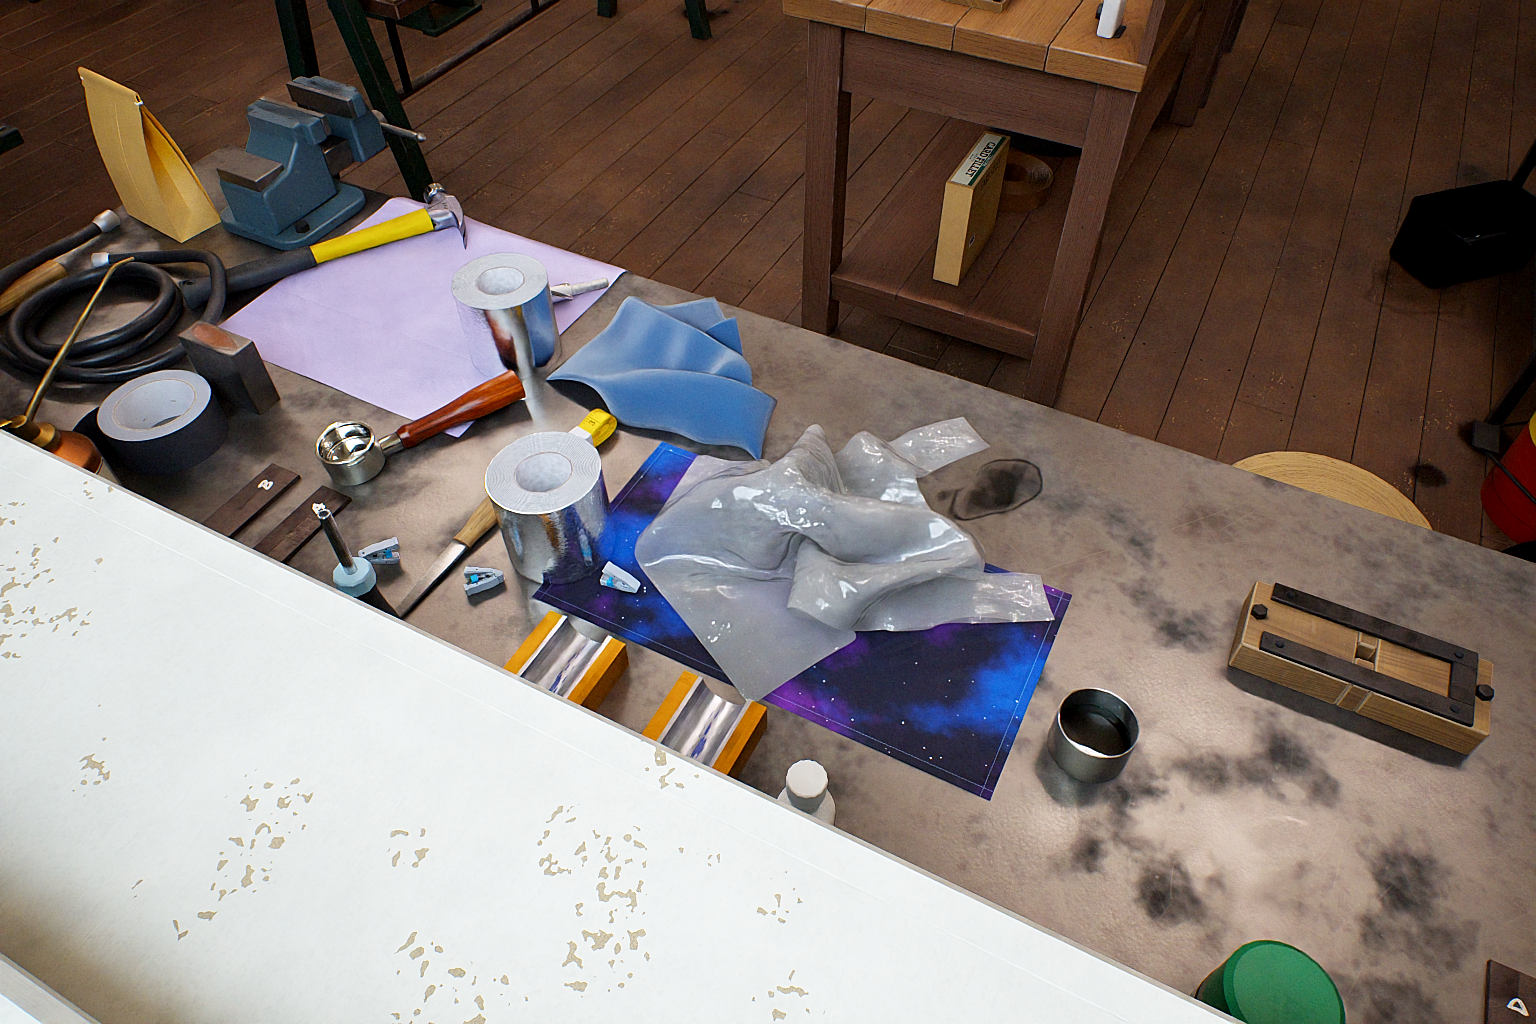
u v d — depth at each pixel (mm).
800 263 2881
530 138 3335
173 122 3397
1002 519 1049
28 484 668
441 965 469
